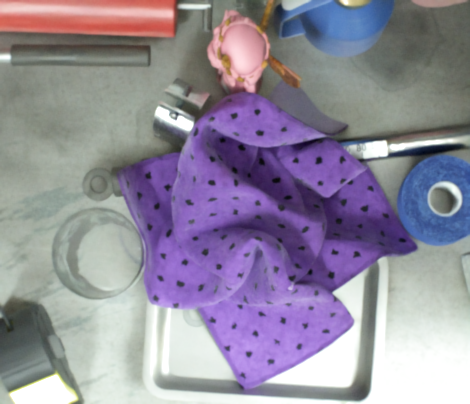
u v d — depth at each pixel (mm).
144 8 943
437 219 944
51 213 984
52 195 985
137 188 947
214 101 992
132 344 975
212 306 967
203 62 994
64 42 996
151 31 958
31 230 983
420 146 966
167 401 971
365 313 972
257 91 979
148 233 947
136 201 944
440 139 966
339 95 992
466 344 975
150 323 947
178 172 937
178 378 969
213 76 993
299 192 969
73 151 988
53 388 907
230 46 836
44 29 962
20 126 990
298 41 996
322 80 993
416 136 967
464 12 998
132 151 988
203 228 942
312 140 969
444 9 998
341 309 951
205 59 994
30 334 897
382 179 986
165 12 944
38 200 985
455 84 993
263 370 967
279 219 924
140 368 973
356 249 948
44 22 952
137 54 957
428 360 974
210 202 927
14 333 899
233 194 920
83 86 993
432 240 942
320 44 969
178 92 937
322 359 971
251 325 967
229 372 970
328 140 949
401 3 998
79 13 945
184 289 944
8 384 894
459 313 977
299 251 940
